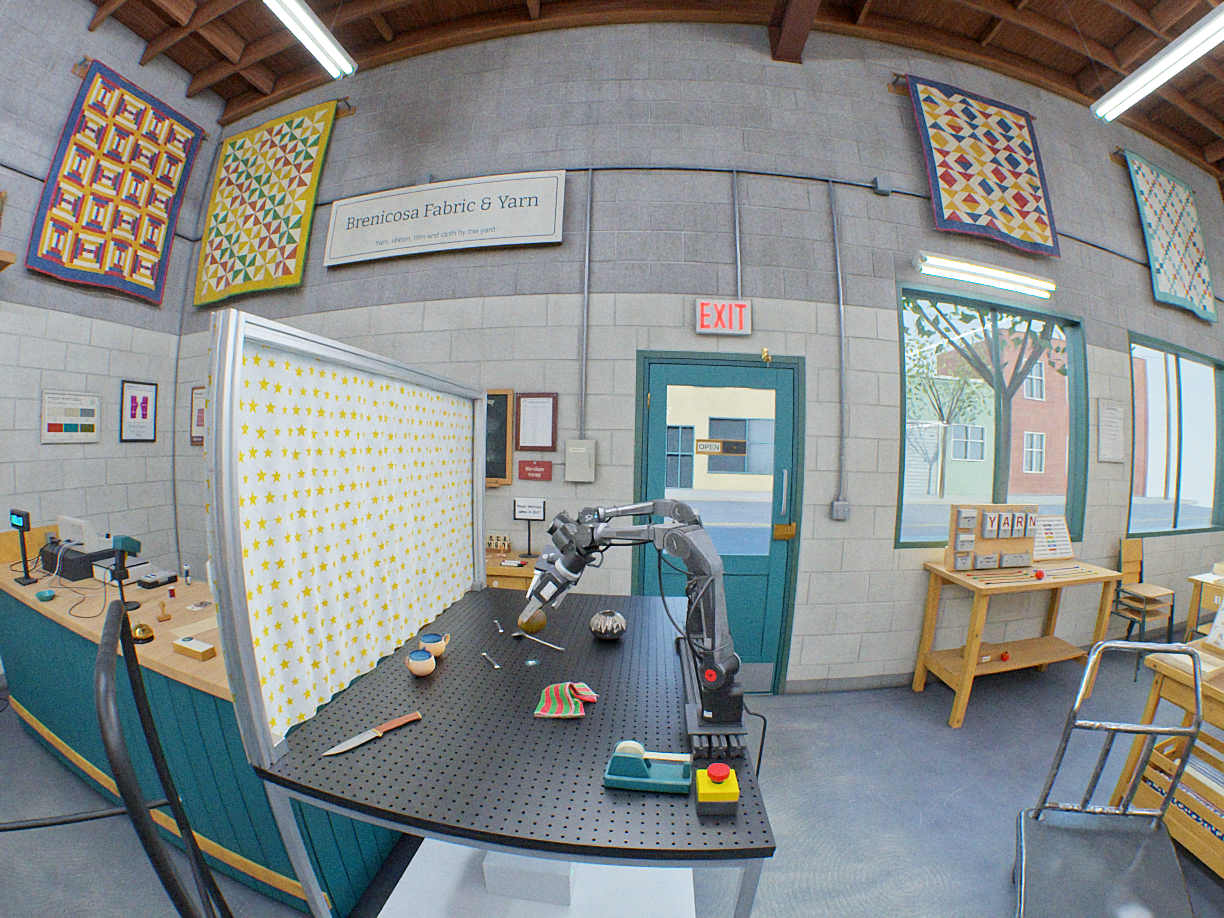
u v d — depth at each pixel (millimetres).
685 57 2732
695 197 2789
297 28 1515
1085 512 2654
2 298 1414
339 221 2890
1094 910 600
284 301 3033
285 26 2368
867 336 2749
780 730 2464
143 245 2487
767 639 2884
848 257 2733
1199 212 2309
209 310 3098
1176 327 2459
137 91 1913
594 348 2882
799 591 2856
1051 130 2493
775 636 2880
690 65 2733
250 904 984
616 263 2848
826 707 2675
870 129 2660
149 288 2640
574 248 2862
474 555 2080
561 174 2764
